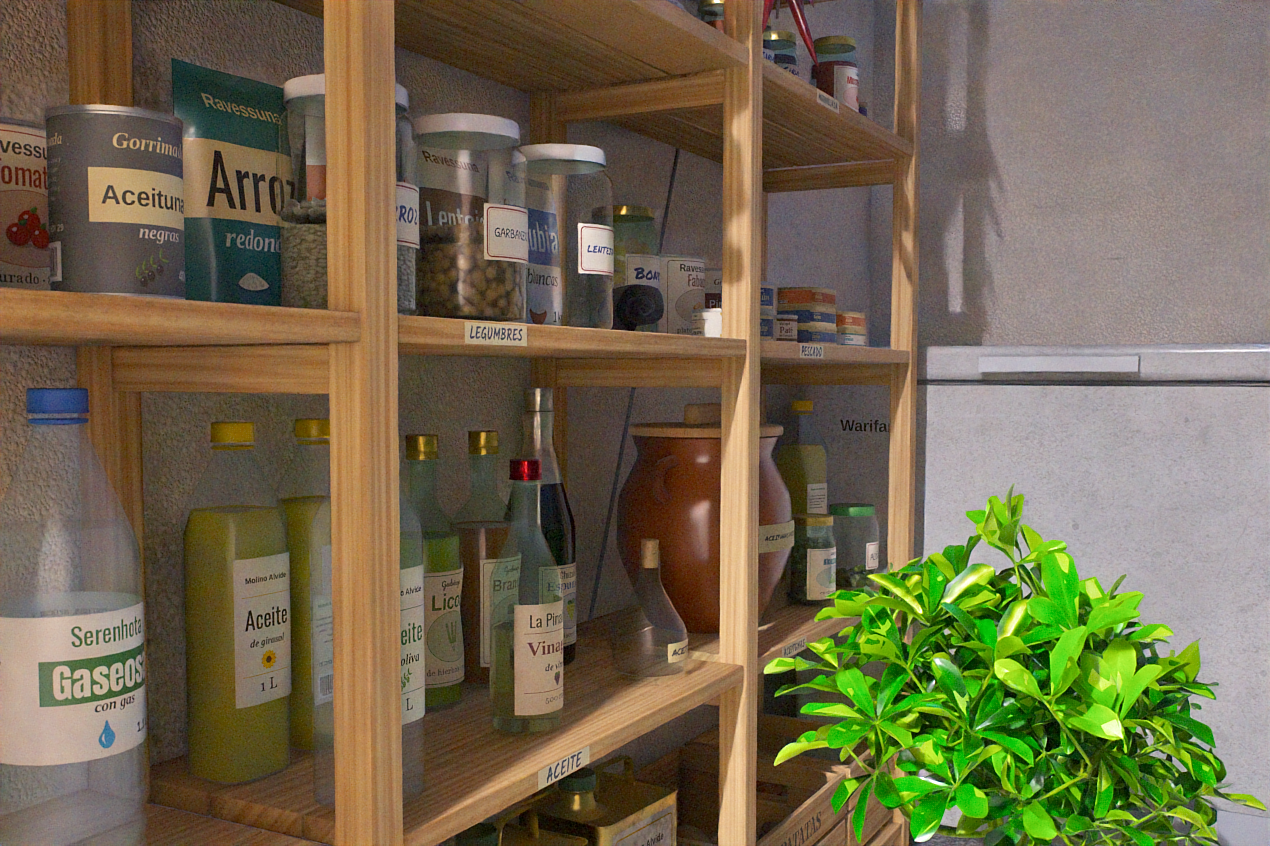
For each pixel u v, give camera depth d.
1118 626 1.105
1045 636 1.024
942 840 2.176
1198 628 1.923
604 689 1.323
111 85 0.964
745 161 1.402
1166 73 2.480
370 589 0.855
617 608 1.817
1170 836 1.212
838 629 1.724
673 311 1.657
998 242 2.654
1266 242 2.413
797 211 2.390
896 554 2.015
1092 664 1.029
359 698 0.863
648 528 1.586
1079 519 1.997
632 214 1.549
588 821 1.303
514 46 1.311
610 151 1.754
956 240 2.695
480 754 1.094
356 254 0.842
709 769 1.906
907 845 2.060
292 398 1.223
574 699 1.281
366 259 0.840
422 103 1.384
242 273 1.012
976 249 2.676
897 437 2.003
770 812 1.861
